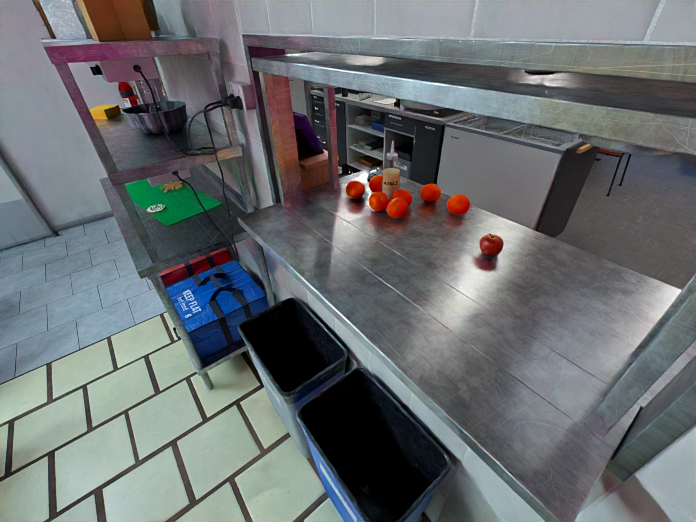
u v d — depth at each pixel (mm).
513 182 2577
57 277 2669
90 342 2110
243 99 1059
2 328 2228
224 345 1788
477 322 766
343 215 1200
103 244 3056
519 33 414
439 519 1243
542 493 490
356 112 3954
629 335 725
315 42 726
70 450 1575
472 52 465
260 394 1788
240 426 1648
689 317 394
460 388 632
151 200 1727
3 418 1712
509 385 634
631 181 3904
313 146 1429
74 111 2944
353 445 1442
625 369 656
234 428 1641
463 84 503
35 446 1593
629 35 337
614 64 352
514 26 415
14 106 2704
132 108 1452
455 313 791
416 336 737
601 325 750
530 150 2382
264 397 1773
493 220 1145
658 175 4026
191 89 1606
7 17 2472
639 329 738
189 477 1469
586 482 500
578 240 2920
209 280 1888
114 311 2335
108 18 973
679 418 437
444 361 682
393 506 1332
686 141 328
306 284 906
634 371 469
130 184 1908
